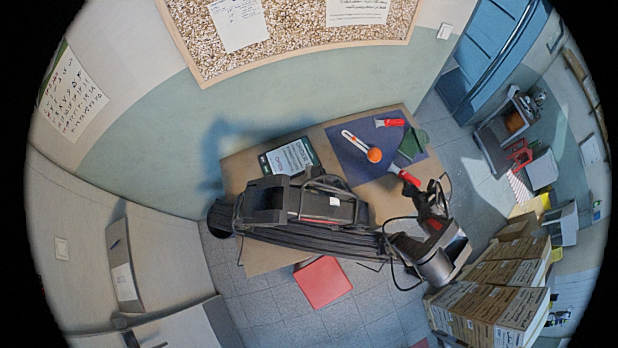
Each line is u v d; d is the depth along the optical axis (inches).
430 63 25.75
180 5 7.04
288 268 53.40
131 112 13.37
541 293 11.64
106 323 8.05
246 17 11.62
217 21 10.63
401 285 51.43
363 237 26.46
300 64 20.37
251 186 14.12
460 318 29.81
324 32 16.33
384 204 29.61
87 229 12.35
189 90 16.54
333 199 15.26
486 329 19.77
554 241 43.15
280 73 20.64
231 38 13.09
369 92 30.33
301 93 25.49
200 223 56.86
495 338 16.22
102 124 10.86
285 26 14.24
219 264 52.91
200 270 47.24
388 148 32.75
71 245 7.23
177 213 44.34
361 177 30.95
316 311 49.26
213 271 52.04
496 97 49.10
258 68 18.60
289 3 11.76
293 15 13.24
